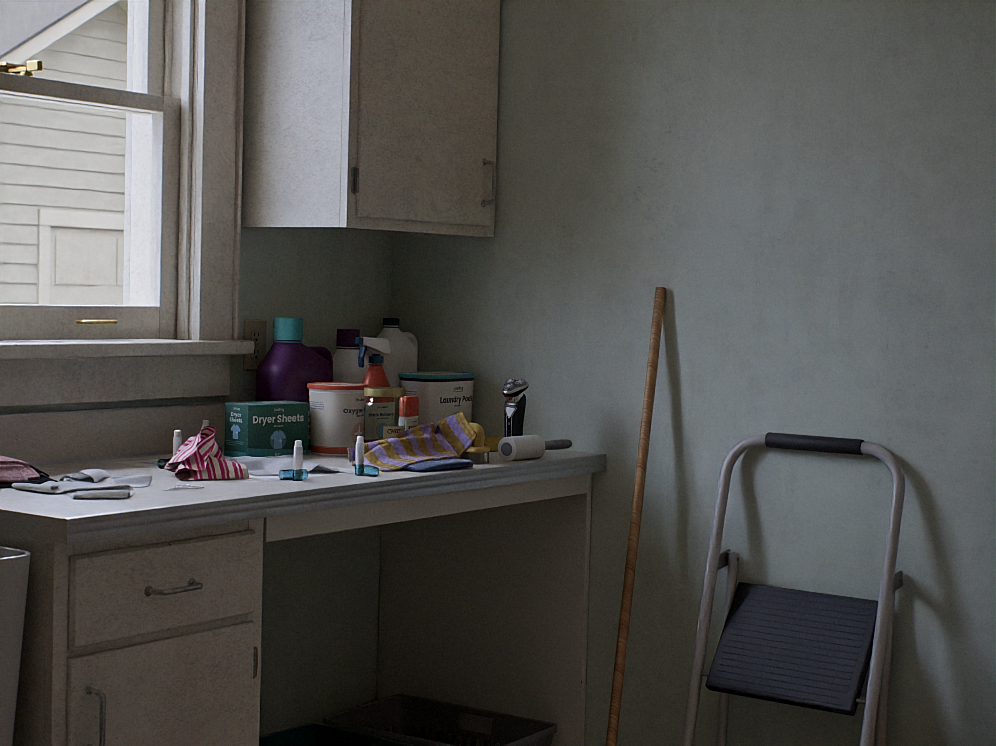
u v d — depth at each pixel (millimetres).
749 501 3591
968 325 3304
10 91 3239
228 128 3635
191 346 3523
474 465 3473
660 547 3721
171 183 3589
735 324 3601
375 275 4093
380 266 4107
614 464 3785
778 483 3550
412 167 3673
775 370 3548
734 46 3587
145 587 2708
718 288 3622
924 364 3358
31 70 3272
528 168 3902
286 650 3899
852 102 3434
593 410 3814
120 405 3451
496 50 3925
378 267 4101
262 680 3838
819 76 3475
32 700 2605
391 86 3601
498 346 3963
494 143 3937
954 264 3318
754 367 3577
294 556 3905
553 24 3853
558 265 3860
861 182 3427
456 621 4025
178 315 3612
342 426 3576
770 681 3419
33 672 2602
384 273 4121
